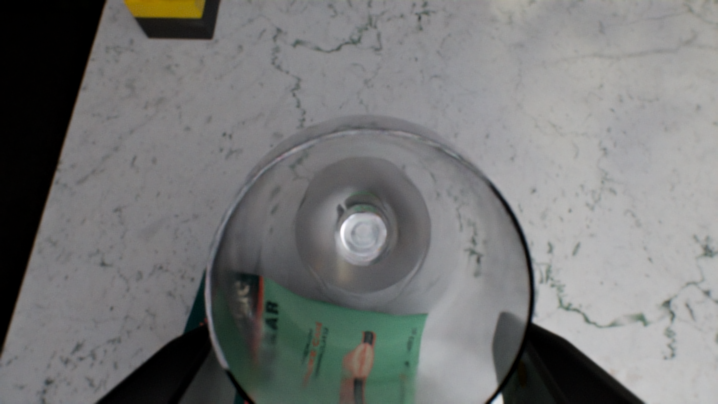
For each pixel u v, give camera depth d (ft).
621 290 1.300
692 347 1.244
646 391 1.212
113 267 1.390
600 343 1.258
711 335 1.251
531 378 0.338
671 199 1.378
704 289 1.291
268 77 1.582
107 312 1.347
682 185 1.390
